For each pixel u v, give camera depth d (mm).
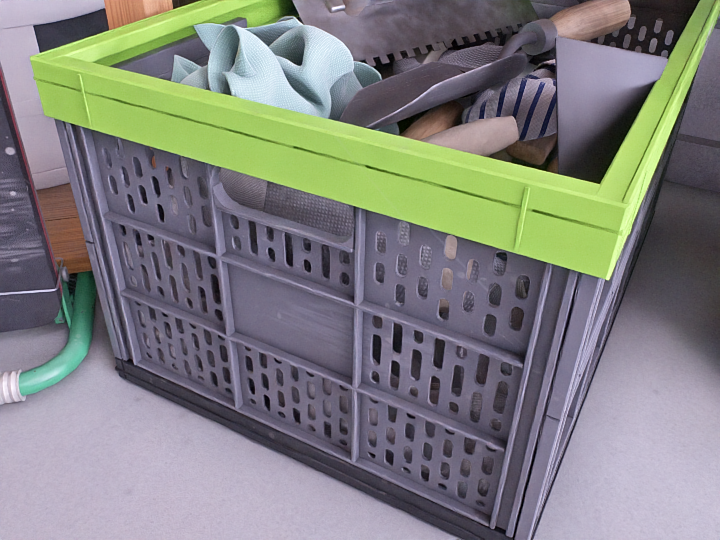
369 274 396
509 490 426
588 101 416
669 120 384
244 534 474
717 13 619
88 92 419
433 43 669
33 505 489
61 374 578
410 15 667
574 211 301
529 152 517
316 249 406
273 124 360
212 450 533
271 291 446
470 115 498
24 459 522
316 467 512
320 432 499
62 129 456
